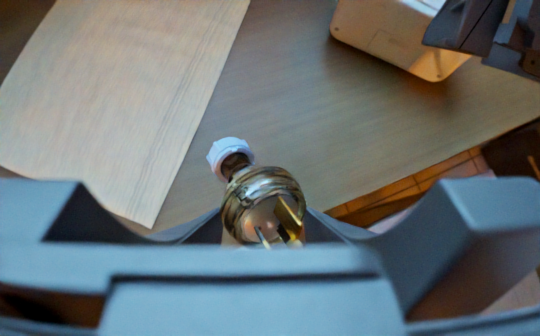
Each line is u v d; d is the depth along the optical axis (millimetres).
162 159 244
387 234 59
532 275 310
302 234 786
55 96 245
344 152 274
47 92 244
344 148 275
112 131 244
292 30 303
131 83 258
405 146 285
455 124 301
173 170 246
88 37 264
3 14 263
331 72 295
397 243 55
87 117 244
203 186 248
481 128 305
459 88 315
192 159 252
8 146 227
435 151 289
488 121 309
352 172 270
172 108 258
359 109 289
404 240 52
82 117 243
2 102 235
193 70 271
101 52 262
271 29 299
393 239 57
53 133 236
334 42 306
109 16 273
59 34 261
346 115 285
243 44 290
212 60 277
